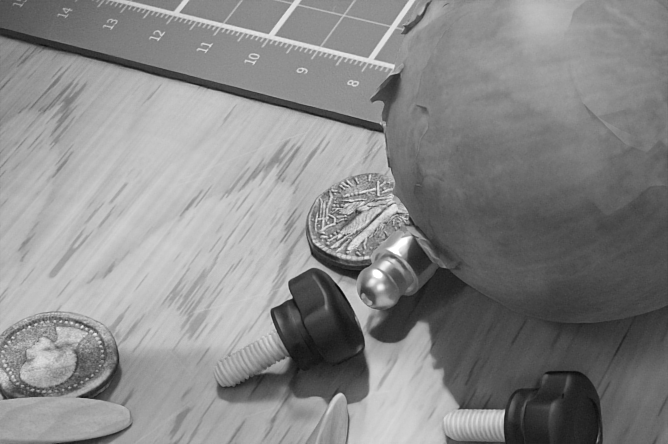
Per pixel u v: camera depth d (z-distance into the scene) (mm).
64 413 371
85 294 400
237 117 434
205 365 383
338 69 439
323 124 430
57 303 399
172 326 391
